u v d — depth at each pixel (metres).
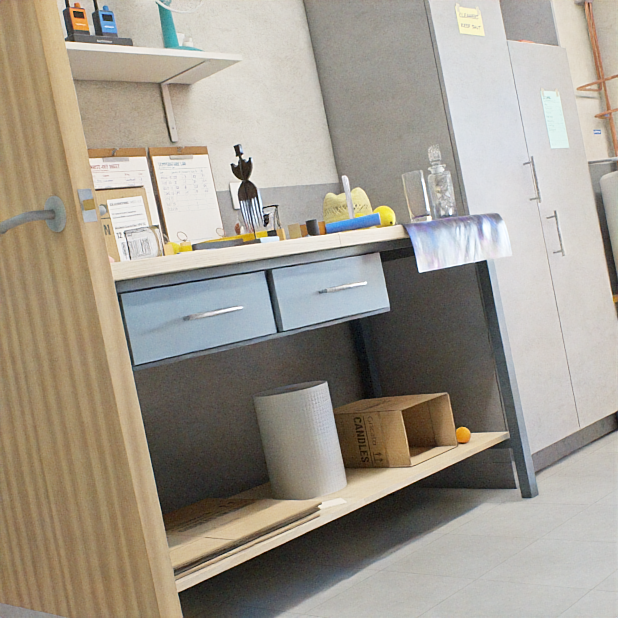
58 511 1.733
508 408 2.891
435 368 3.183
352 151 3.281
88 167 1.551
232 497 2.760
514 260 3.152
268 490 2.760
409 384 3.272
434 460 2.724
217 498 2.615
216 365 2.842
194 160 2.856
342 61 3.247
